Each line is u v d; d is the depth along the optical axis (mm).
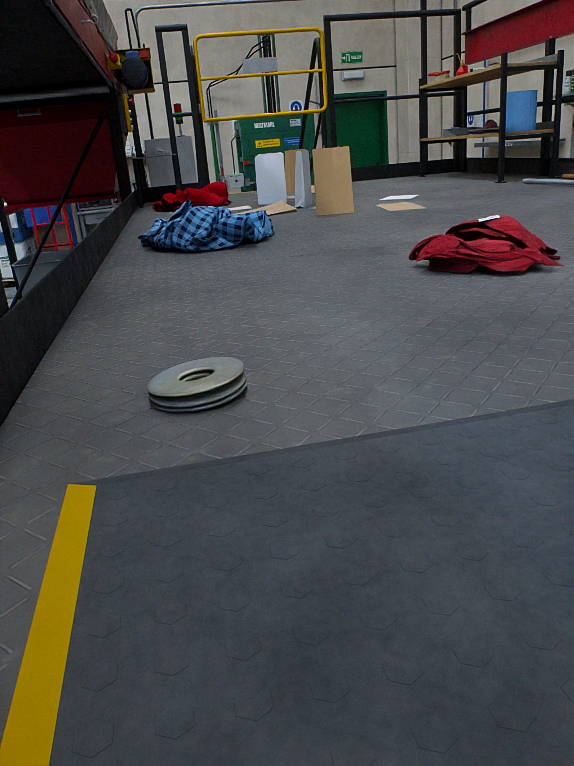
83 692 321
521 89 6582
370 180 4456
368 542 423
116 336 1026
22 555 462
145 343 971
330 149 2447
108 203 8053
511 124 3295
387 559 404
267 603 374
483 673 311
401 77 8533
